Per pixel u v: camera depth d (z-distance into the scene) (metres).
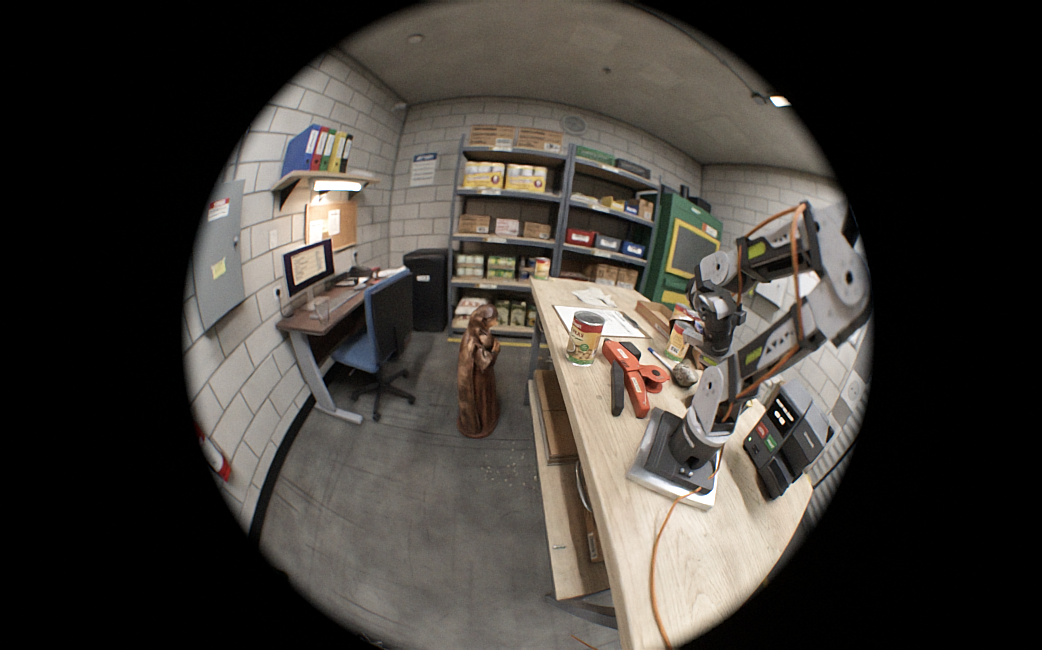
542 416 1.080
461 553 0.605
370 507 0.662
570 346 0.517
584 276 2.323
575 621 0.259
